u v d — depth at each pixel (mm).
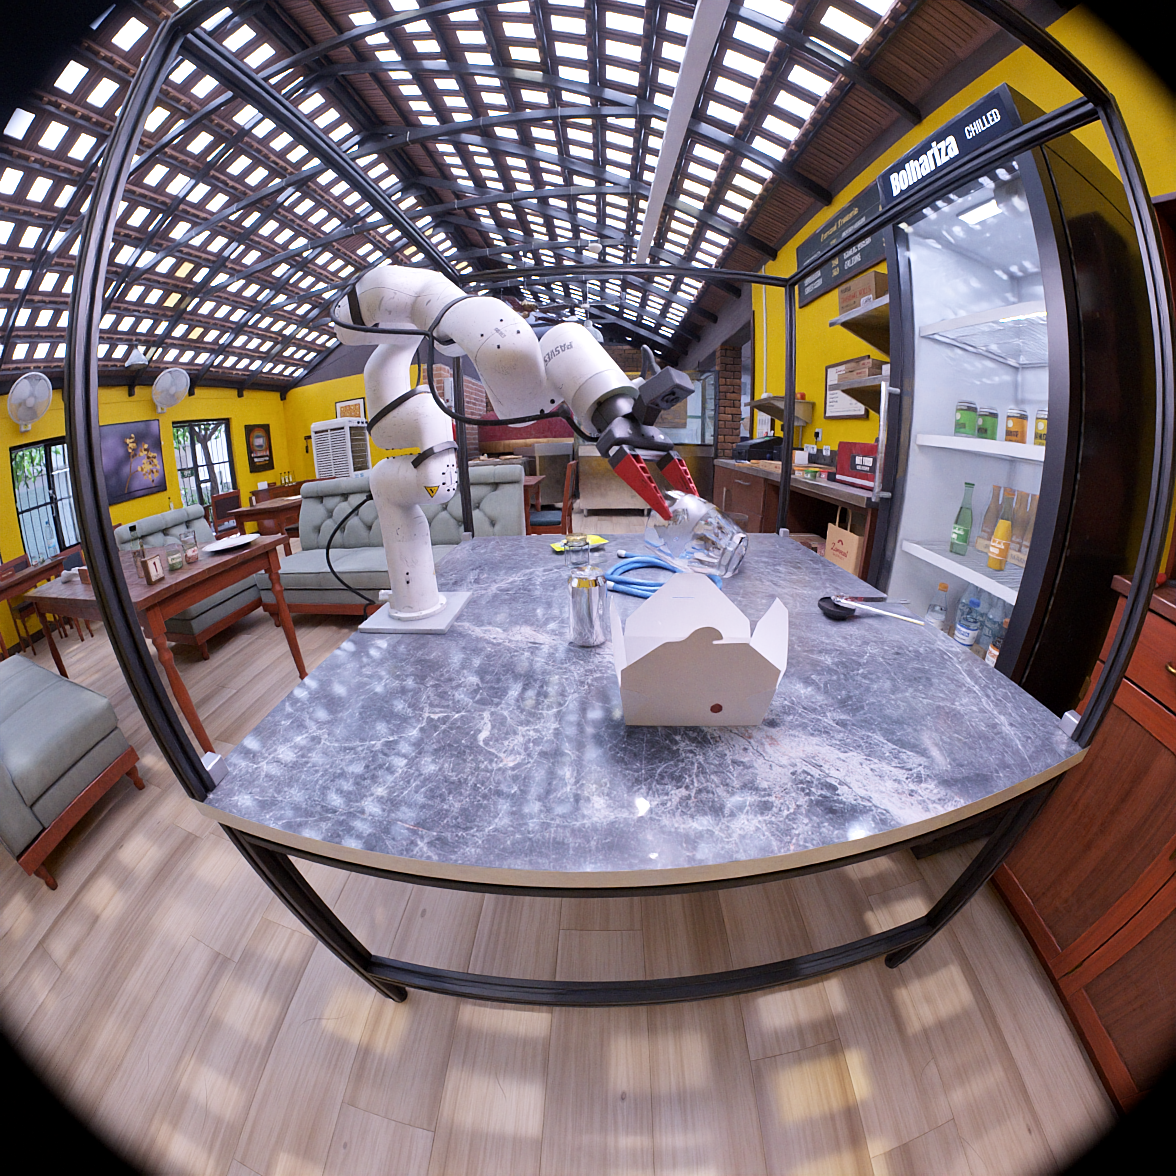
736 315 3890
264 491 5136
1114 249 245
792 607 818
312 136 327
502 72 1353
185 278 2203
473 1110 343
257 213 2216
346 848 301
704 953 700
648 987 500
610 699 542
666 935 754
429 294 455
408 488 674
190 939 487
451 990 475
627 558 1172
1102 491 444
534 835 336
